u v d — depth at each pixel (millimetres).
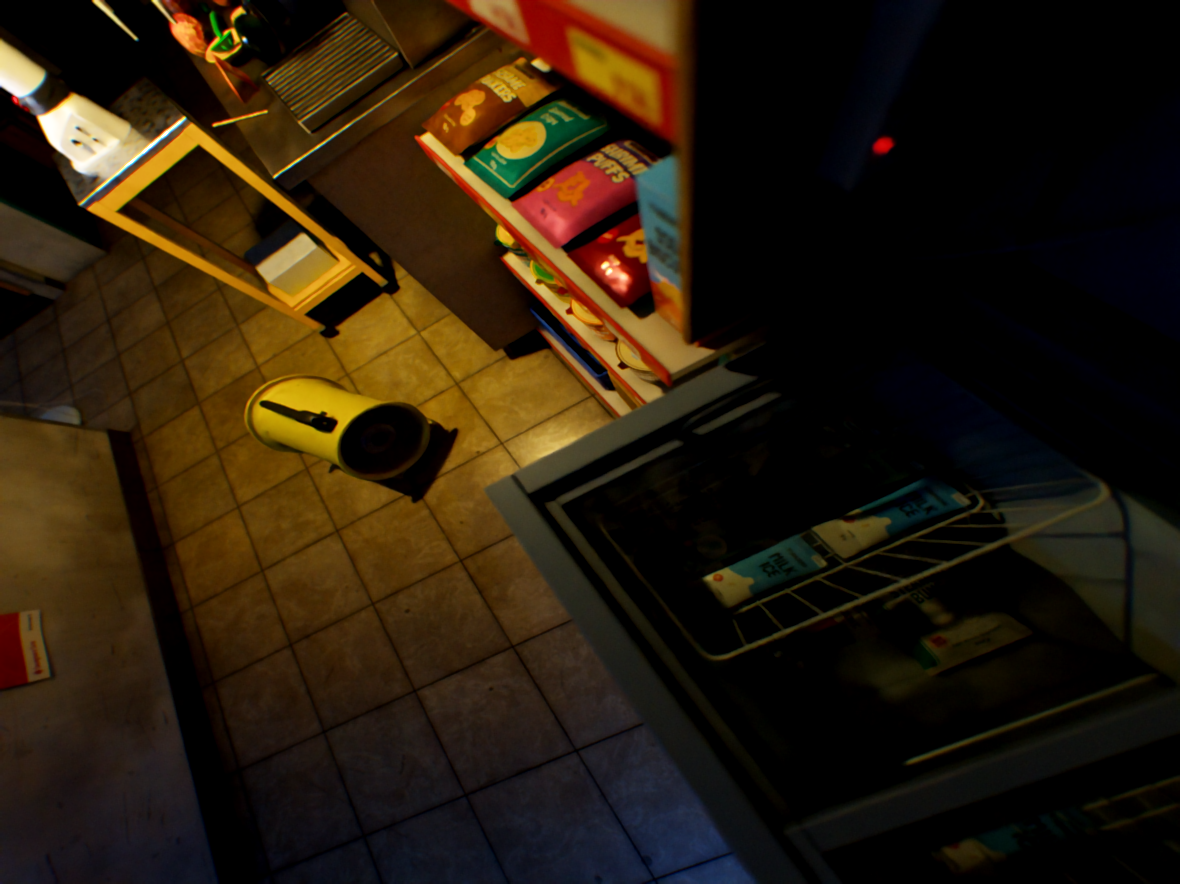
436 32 620
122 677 1350
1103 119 279
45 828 1036
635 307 497
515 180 565
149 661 1434
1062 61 235
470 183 633
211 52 823
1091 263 340
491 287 1124
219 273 1324
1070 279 360
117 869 1078
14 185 2239
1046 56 225
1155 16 182
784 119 188
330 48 694
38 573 1368
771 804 325
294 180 695
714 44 145
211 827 1261
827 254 330
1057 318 340
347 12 709
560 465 428
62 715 1190
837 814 302
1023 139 296
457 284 1063
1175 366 345
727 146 189
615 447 416
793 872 296
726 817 315
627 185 498
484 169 594
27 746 1103
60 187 2544
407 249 911
